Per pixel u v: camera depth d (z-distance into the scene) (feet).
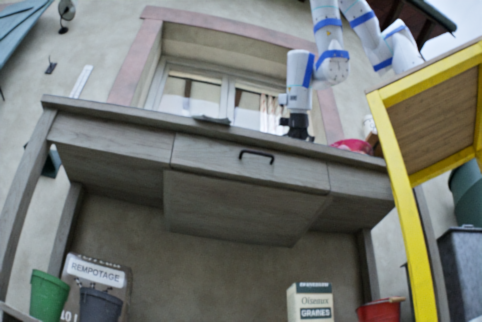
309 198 2.941
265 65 7.515
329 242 4.357
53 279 1.928
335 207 3.864
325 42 2.911
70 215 3.340
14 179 2.050
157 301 3.318
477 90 1.924
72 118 2.619
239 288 3.672
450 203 5.633
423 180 2.784
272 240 3.698
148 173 3.395
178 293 3.446
